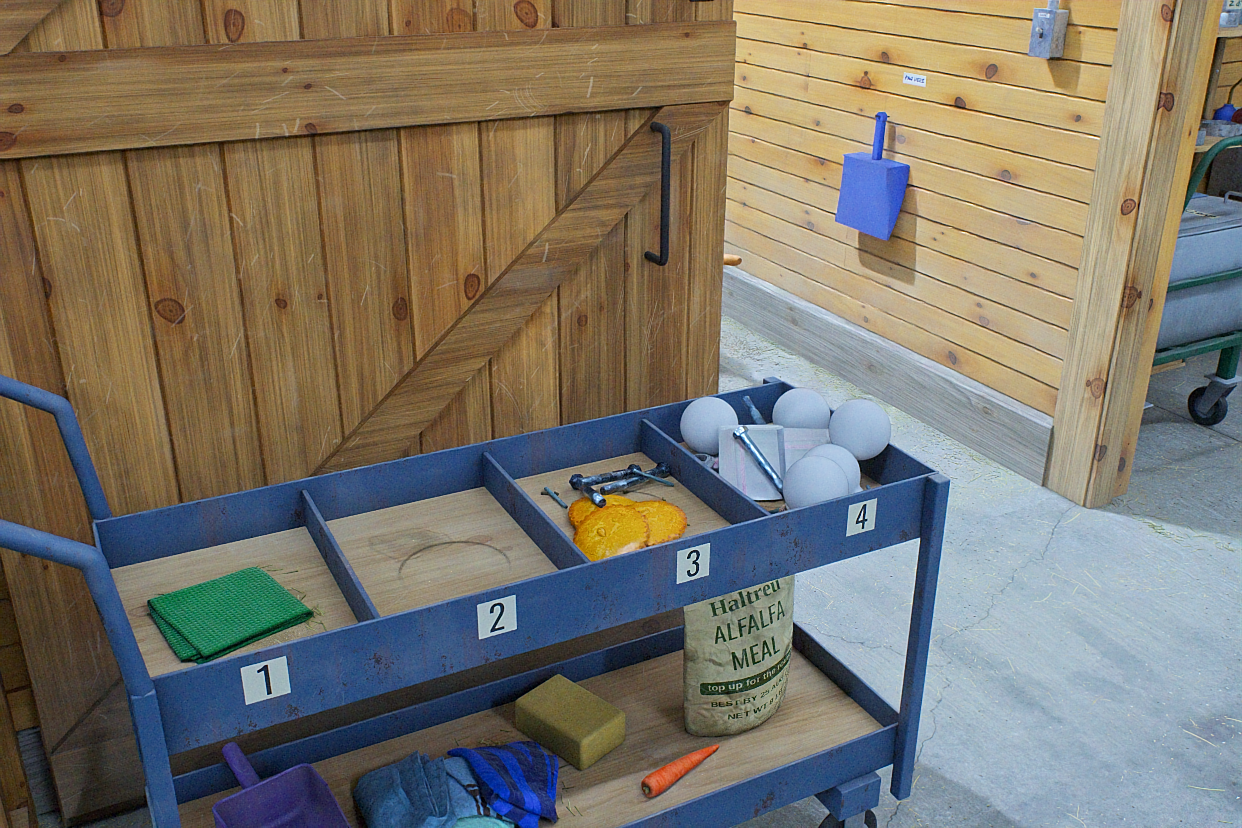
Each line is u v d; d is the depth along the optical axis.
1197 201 3.502
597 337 2.193
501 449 1.828
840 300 4.023
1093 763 2.229
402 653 1.395
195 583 1.574
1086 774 2.201
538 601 1.462
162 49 1.663
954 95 3.366
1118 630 2.637
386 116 1.844
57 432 1.802
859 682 2.002
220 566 1.614
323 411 1.992
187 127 1.715
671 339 2.273
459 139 1.932
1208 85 4.256
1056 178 3.091
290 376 1.943
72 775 1.997
